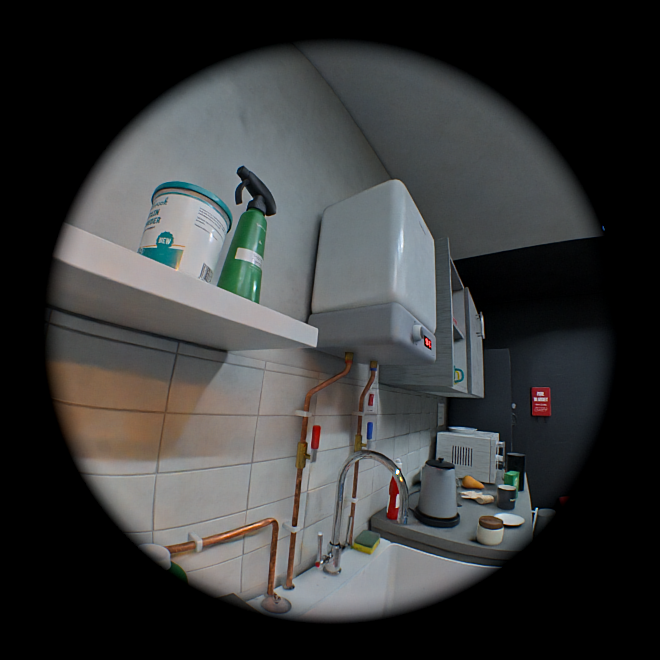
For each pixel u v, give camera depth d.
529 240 1.743
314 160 0.812
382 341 0.548
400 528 0.848
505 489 0.998
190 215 0.280
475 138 1.081
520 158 1.124
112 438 0.334
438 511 0.867
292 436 0.640
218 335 0.358
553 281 2.247
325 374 0.770
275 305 0.633
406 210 0.629
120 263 0.184
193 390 0.448
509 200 1.418
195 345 0.464
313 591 0.530
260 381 0.573
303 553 0.630
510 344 2.726
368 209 0.659
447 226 1.749
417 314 0.647
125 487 0.336
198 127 0.478
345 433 0.835
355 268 0.634
